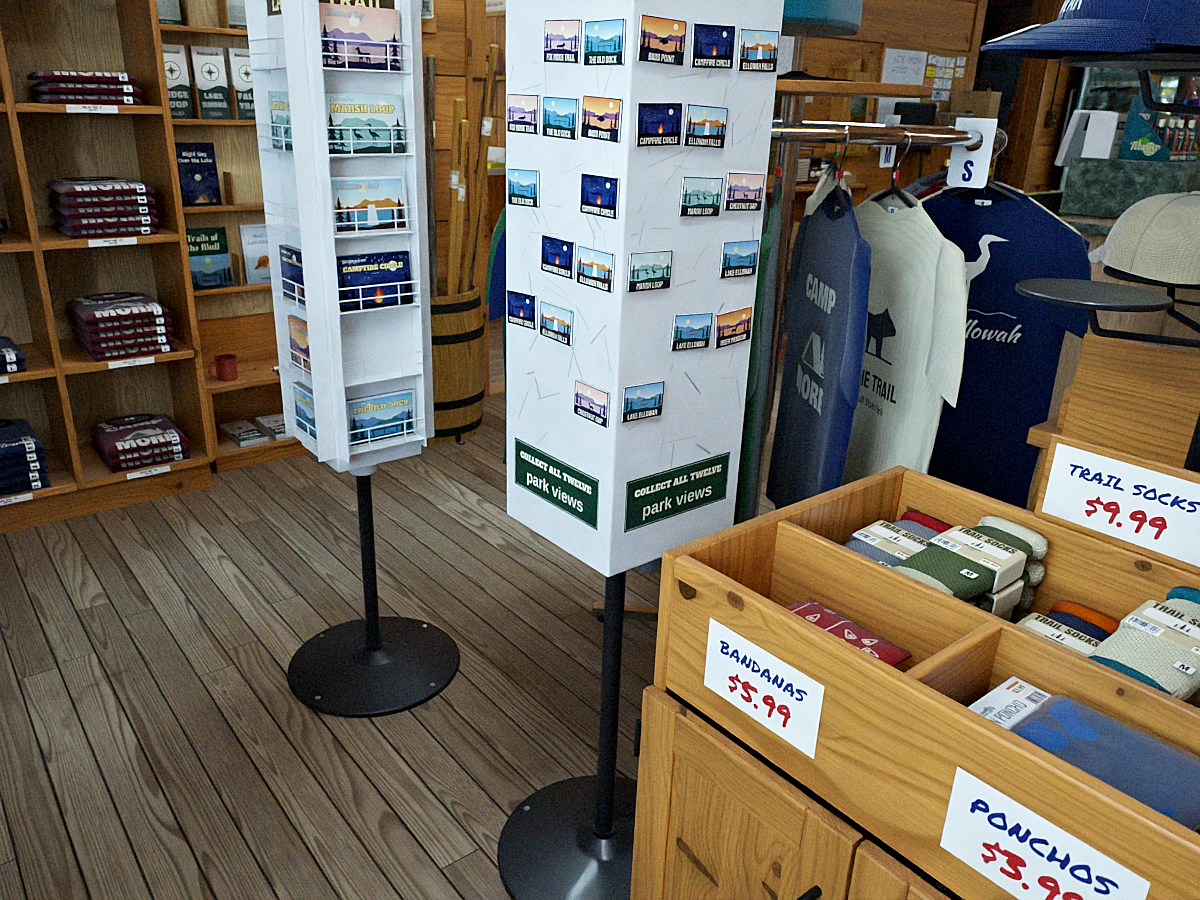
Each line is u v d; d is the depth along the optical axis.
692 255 1.145
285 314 1.843
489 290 2.000
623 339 1.114
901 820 0.813
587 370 1.170
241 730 1.911
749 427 1.500
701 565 0.977
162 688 2.038
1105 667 0.823
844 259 1.479
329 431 1.793
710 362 1.226
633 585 2.534
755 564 1.094
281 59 1.639
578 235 1.129
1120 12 0.930
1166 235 1.157
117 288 3.031
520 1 1.127
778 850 0.931
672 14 1.013
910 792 0.799
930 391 1.507
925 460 1.535
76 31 2.749
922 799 0.790
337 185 1.636
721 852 1.007
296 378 1.899
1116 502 1.037
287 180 1.730
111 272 3.005
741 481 1.548
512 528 2.851
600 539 1.223
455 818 1.694
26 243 2.516
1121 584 1.048
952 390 1.444
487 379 4.081
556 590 2.497
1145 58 0.931
